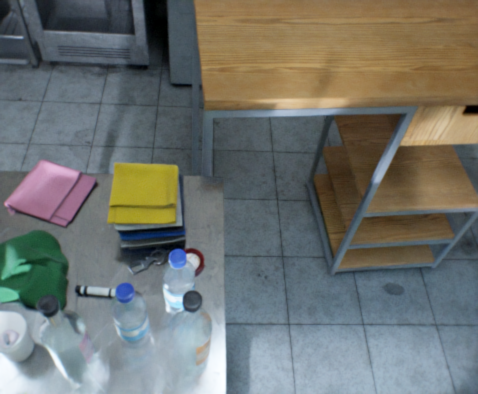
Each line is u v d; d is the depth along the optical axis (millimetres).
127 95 2606
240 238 2116
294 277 2021
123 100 2580
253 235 2130
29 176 1208
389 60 1344
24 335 904
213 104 1202
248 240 2113
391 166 1796
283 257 2074
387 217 1927
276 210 2221
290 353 1826
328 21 1436
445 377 1816
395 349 1866
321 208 2179
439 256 2018
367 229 1884
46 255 1064
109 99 2577
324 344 1857
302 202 2260
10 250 1054
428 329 1926
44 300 771
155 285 1083
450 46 1407
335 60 1325
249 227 2154
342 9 1481
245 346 1829
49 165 1236
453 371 1832
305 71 1286
